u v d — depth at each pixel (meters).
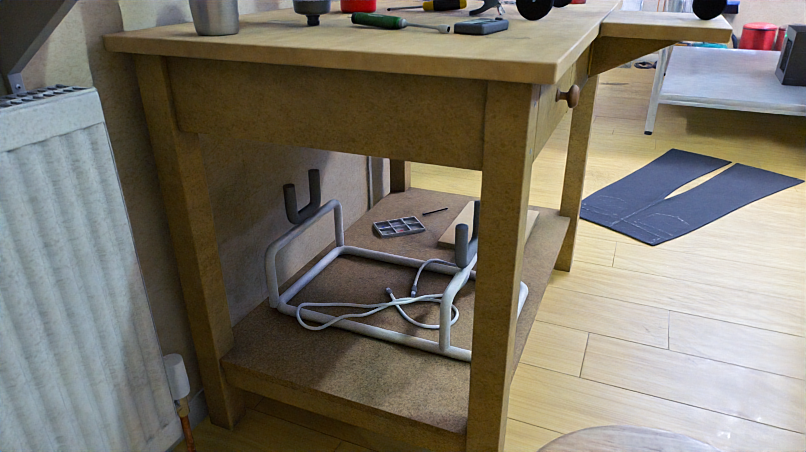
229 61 0.814
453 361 1.097
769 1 4.667
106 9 0.846
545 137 0.809
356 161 1.702
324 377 1.057
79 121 0.718
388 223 1.644
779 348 1.424
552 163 2.688
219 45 0.759
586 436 0.587
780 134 3.097
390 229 1.619
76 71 0.819
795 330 1.491
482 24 0.795
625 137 3.062
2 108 0.635
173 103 0.888
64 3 0.634
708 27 0.905
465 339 1.159
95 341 0.805
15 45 0.691
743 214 2.154
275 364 1.091
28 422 0.723
